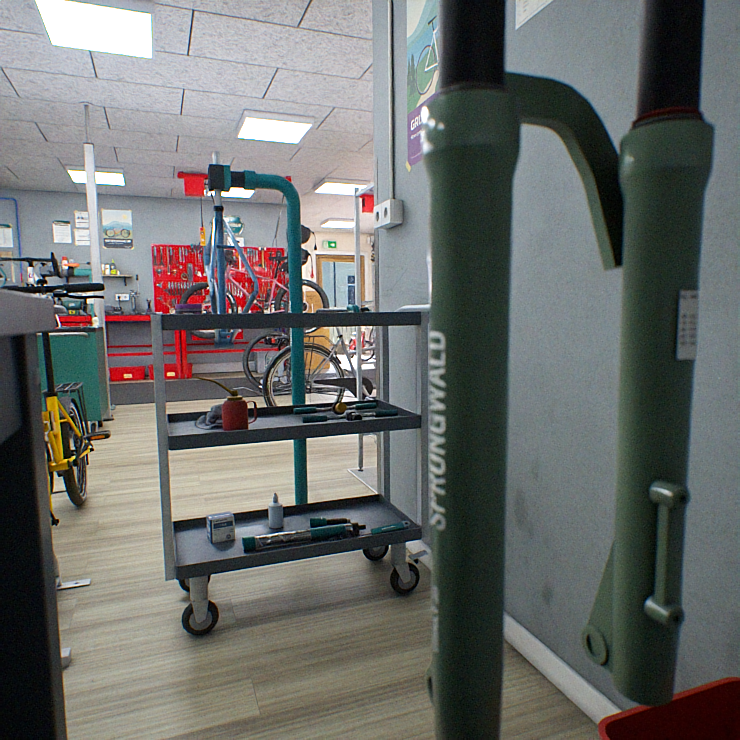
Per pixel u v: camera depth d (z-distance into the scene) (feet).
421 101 6.132
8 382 1.268
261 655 4.865
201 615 5.125
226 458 11.573
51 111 15.611
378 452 7.895
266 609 5.623
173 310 27.316
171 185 24.642
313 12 10.656
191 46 11.942
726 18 2.895
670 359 1.108
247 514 6.269
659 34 1.069
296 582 6.182
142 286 27.117
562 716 4.088
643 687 1.196
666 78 1.069
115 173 21.605
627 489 1.179
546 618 4.542
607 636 1.302
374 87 7.376
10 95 14.452
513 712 4.135
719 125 2.960
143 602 5.790
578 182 3.955
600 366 3.846
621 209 1.224
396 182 6.871
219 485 9.742
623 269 1.168
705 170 1.068
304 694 4.359
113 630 5.280
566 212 4.084
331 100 15.059
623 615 1.209
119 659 4.832
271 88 14.211
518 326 4.697
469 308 0.941
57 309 7.985
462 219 0.927
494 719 1.044
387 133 7.053
